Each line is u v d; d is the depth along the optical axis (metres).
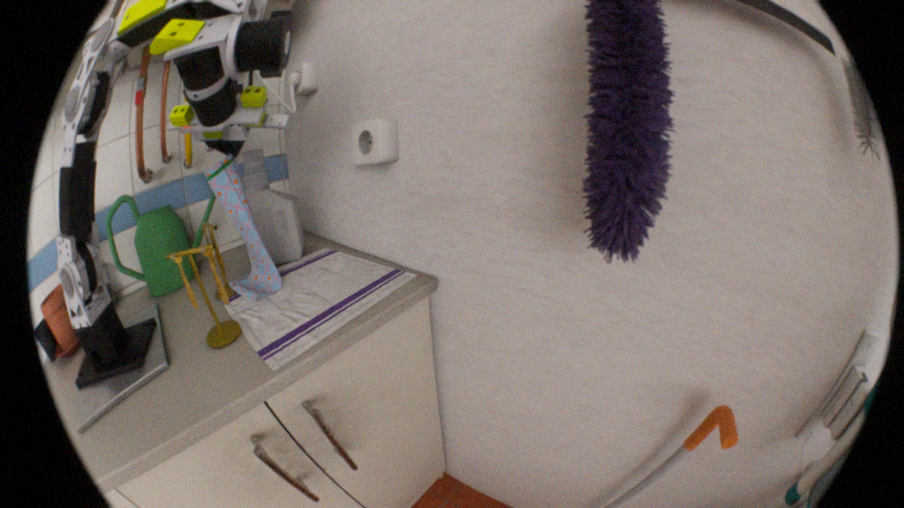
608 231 0.193
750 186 0.158
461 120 0.324
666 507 0.303
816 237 0.105
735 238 0.183
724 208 0.184
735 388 0.204
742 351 0.195
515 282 0.362
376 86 0.382
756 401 0.179
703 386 0.236
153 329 0.208
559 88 0.245
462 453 0.648
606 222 0.192
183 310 0.287
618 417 0.329
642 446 0.314
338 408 0.311
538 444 0.452
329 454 0.301
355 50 0.380
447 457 0.721
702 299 0.222
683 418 0.261
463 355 0.475
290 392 0.244
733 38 0.105
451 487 0.744
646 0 0.106
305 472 0.260
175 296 0.319
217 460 0.146
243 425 0.186
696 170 0.193
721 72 0.135
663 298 0.252
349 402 0.329
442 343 0.497
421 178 0.393
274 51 0.156
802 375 0.120
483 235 0.366
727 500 0.192
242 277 0.410
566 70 0.232
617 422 0.332
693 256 0.219
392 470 0.456
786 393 0.140
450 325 0.466
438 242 0.416
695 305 0.229
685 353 0.247
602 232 0.197
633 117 0.150
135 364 0.133
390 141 0.380
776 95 0.098
